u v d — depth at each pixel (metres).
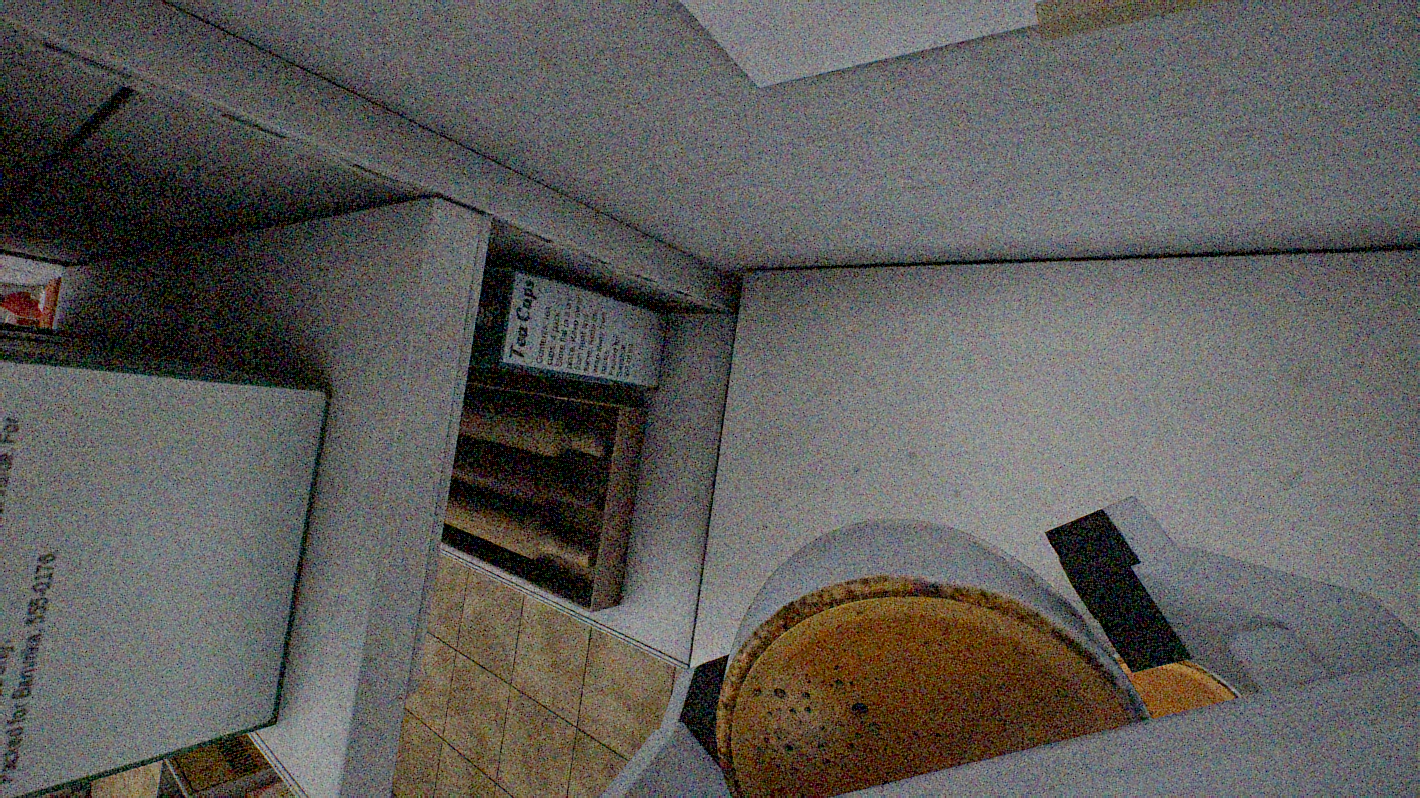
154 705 0.295
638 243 0.430
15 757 0.259
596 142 0.289
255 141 0.291
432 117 0.287
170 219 0.519
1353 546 0.276
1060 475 0.348
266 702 0.335
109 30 0.206
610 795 0.110
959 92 0.207
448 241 0.314
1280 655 0.061
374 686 0.302
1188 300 0.323
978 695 0.089
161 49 0.217
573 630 1.731
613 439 0.612
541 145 0.302
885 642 0.090
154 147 0.322
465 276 0.324
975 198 0.294
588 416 0.638
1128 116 0.207
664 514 0.566
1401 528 0.268
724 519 0.480
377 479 0.306
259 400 0.321
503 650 1.902
